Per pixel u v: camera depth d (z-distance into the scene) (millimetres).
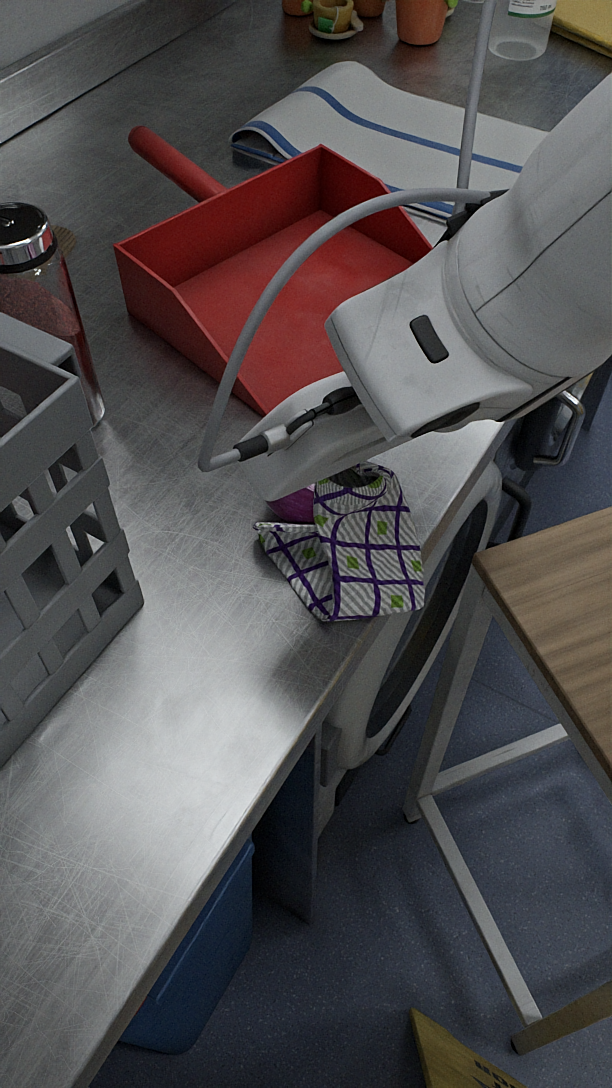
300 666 525
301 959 1233
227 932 978
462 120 944
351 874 1307
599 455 1856
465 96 991
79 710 506
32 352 405
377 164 880
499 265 330
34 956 423
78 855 454
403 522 572
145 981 425
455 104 979
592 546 779
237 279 764
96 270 777
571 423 1241
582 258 297
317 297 748
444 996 1204
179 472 624
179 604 553
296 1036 1173
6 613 541
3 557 400
